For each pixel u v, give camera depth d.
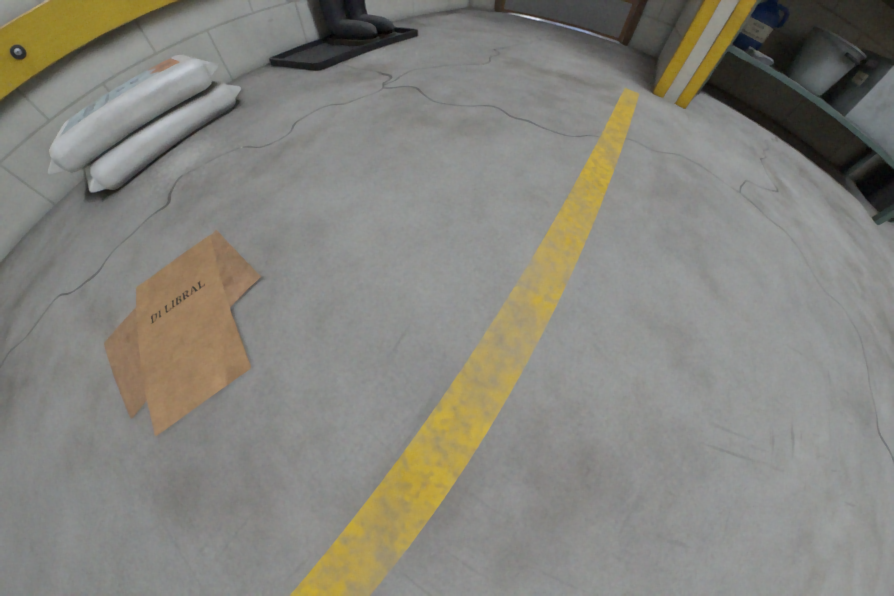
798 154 0.662
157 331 0.271
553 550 0.178
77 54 0.321
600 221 0.370
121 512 0.164
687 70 0.578
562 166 0.436
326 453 0.222
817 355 0.248
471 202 0.383
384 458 0.222
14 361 0.226
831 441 0.181
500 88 0.610
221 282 0.309
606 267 0.328
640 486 0.200
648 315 0.293
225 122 0.559
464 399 0.248
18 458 0.157
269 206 0.384
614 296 0.306
